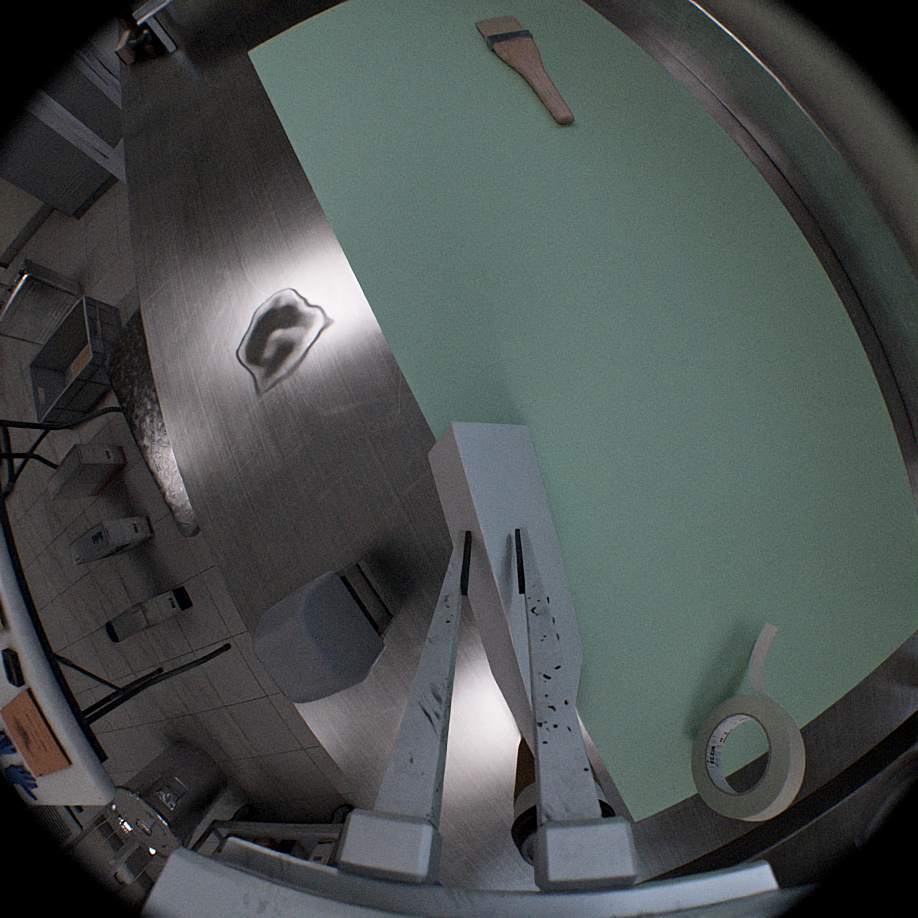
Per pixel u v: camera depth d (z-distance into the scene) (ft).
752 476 0.753
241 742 3.991
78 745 1.622
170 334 0.905
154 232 0.930
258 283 0.879
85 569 4.298
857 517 0.713
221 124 0.922
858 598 0.705
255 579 0.864
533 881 0.778
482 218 0.820
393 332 0.832
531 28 0.818
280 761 3.933
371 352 0.845
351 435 0.845
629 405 0.785
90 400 4.125
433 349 0.823
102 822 4.243
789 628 0.729
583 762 0.188
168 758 3.602
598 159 0.796
